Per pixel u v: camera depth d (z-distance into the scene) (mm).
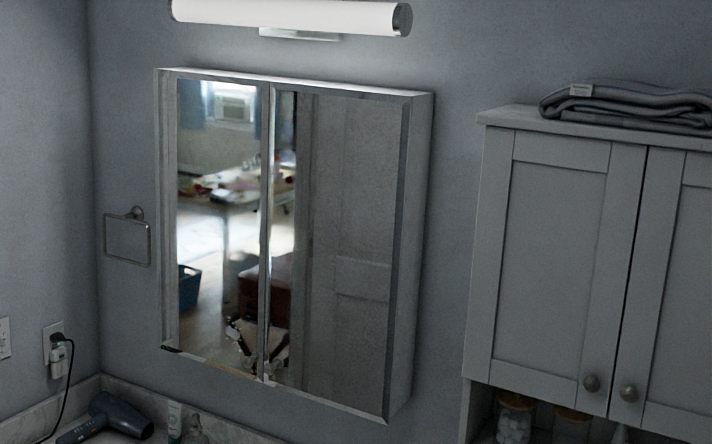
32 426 2004
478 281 1336
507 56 1442
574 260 1250
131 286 2091
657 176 1153
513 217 1287
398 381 1615
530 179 1259
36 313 1979
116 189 2043
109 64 1963
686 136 1113
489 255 1316
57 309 2041
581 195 1223
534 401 1443
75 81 1969
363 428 1791
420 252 1606
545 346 1306
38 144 1897
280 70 1704
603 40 1351
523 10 1410
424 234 1607
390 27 1427
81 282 2103
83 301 2121
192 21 1679
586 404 1282
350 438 1816
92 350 2184
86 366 2173
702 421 1193
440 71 1515
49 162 1937
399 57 1554
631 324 1217
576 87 1185
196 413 1887
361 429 1794
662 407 1220
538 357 1316
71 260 2057
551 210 1252
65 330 2079
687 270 1165
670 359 1205
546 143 1227
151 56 1886
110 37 1942
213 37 1779
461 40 1481
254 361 1748
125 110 1968
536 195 1260
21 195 1877
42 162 1917
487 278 1326
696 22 1272
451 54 1497
